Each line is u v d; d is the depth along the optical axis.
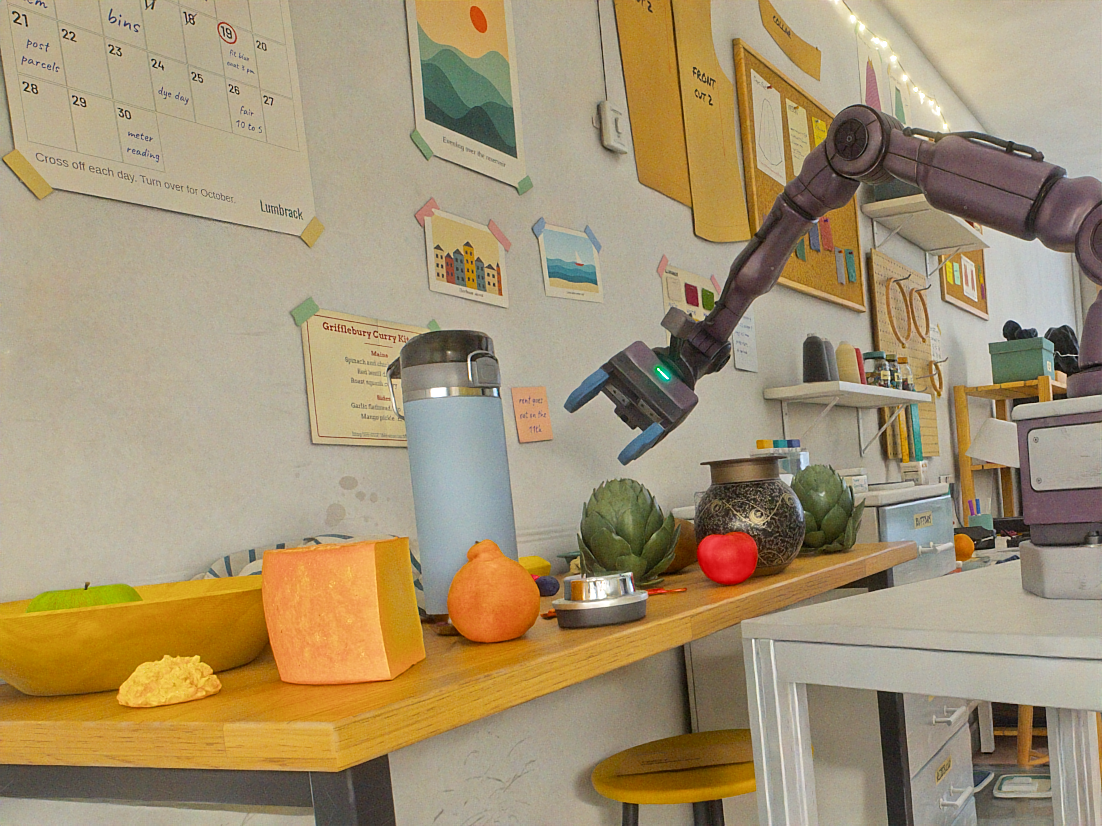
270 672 0.757
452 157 1.338
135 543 0.928
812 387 2.144
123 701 0.654
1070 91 4.043
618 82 1.725
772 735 0.941
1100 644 0.713
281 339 1.083
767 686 0.938
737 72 2.143
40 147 0.871
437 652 0.788
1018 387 3.569
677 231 1.882
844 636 0.870
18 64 0.858
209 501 0.997
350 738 0.564
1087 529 0.910
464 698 0.648
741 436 2.078
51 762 0.632
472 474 0.870
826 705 1.703
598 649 0.784
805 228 1.122
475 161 1.378
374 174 1.215
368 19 1.221
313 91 1.140
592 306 1.617
